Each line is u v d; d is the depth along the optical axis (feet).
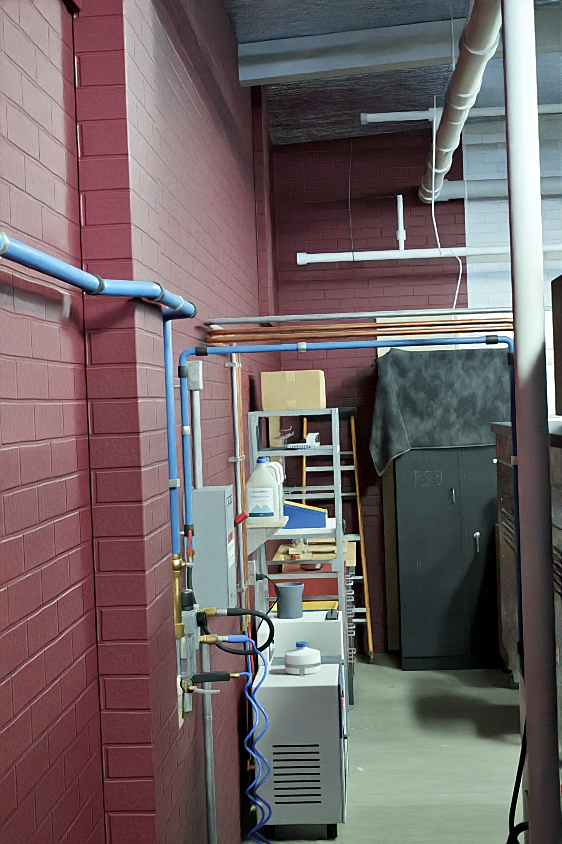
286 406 21.362
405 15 20.967
